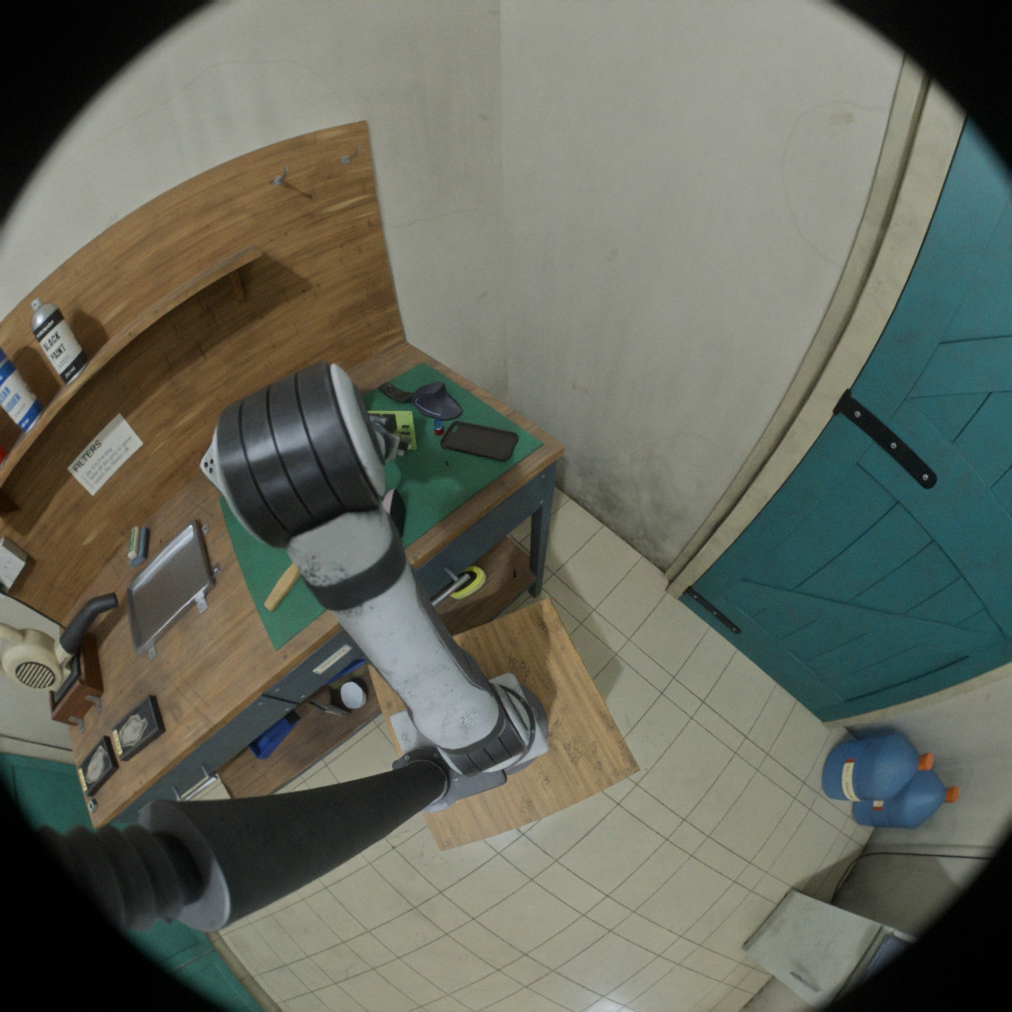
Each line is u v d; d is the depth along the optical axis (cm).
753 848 73.8
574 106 49.9
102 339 32.0
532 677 60.3
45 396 24.2
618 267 78.4
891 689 64.3
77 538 41.8
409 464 68.6
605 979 44.5
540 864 80.9
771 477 75.4
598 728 54.6
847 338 43.4
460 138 62.0
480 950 56.1
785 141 29.5
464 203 79.1
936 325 26.6
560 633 65.0
